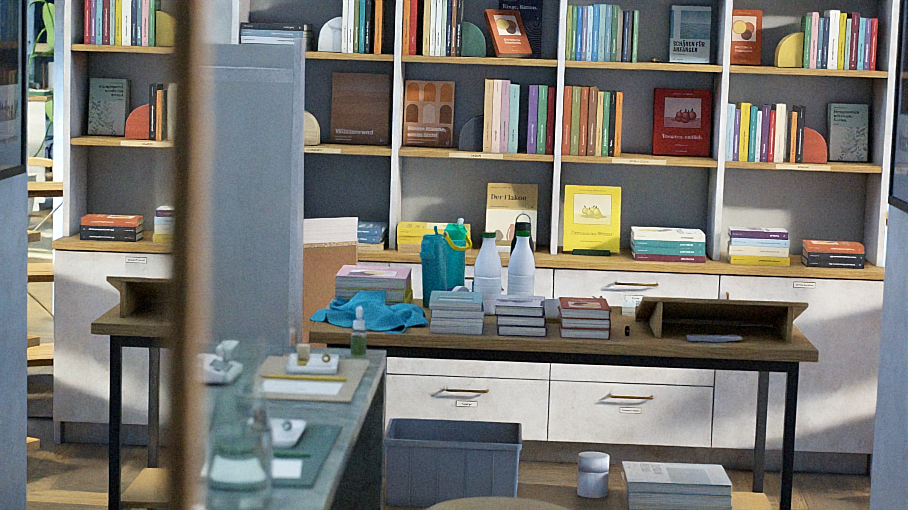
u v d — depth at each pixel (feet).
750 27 22.965
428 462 17.552
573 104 22.532
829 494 21.571
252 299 16.773
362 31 22.510
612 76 23.320
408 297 18.248
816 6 23.121
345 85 23.286
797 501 21.200
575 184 23.507
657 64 22.358
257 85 16.529
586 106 22.539
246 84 16.531
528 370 22.403
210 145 16.611
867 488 21.916
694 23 22.998
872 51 22.320
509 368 22.409
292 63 16.493
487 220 22.888
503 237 22.849
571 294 22.269
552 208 22.609
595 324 16.849
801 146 22.505
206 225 16.703
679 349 16.676
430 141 23.225
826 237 23.477
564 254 22.718
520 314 16.854
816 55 22.359
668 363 16.862
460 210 23.602
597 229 22.803
